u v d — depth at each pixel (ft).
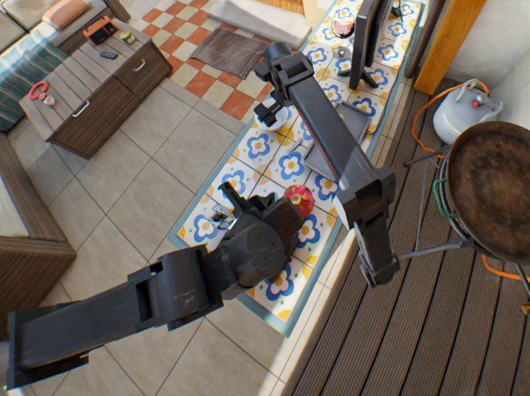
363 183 1.050
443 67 4.835
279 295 1.775
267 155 2.556
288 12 7.659
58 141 4.598
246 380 2.892
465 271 3.487
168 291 0.717
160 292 0.714
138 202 4.737
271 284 1.830
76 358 0.804
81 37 7.257
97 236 4.325
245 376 2.926
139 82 6.022
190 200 4.715
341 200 1.017
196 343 3.222
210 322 3.408
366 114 2.659
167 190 4.869
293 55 1.522
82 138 5.043
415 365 2.815
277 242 0.953
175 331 3.332
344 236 4.092
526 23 3.971
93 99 5.056
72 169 5.276
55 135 4.494
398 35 3.406
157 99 6.376
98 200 4.791
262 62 2.029
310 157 2.454
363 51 2.297
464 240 2.076
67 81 5.279
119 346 3.177
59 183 5.065
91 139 5.248
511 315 2.980
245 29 7.601
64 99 4.942
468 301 3.217
